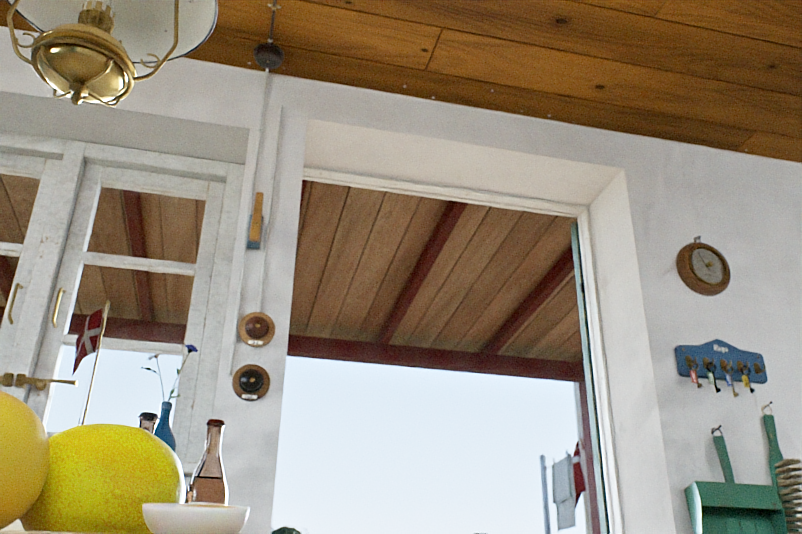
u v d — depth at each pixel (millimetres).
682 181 2078
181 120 1782
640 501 1775
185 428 1650
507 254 3122
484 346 3968
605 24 1716
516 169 2060
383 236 2994
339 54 1821
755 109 1990
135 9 1239
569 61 1831
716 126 2062
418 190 2171
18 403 369
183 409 1667
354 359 3714
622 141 2089
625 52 1799
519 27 1729
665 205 2024
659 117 2029
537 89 1930
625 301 1956
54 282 1713
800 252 2069
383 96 1948
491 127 1992
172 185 1901
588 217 2219
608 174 2076
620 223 2032
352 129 1903
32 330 1634
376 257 3142
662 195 2037
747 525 1648
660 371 1791
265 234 1685
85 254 1770
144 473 400
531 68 1856
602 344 2039
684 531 1628
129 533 396
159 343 1722
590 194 2176
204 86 1828
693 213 2036
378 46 1793
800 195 2168
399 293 3433
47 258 1712
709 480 1696
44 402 1602
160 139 1855
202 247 1847
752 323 1920
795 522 1683
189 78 1827
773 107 1981
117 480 390
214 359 1704
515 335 3850
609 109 2000
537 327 3764
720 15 1684
